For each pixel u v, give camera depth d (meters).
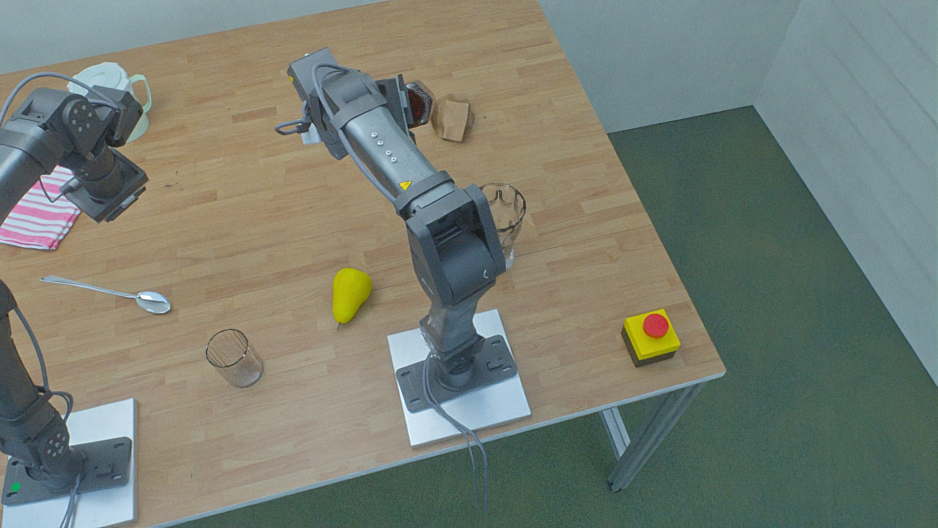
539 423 1.044
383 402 1.064
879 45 1.896
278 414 1.056
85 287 1.187
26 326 0.808
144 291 1.183
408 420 1.030
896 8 1.807
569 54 2.136
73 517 0.957
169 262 1.216
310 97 0.821
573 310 1.148
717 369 1.085
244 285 1.186
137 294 1.180
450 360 1.002
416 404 1.034
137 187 0.985
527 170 1.319
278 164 1.339
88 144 0.842
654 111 2.477
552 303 1.157
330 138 0.863
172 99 1.446
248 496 0.987
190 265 1.211
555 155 1.340
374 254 1.218
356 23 1.573
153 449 1.028
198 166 1.340
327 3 1.770
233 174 1.327
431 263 0.681
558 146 1.352
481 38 1.536
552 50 1.510
